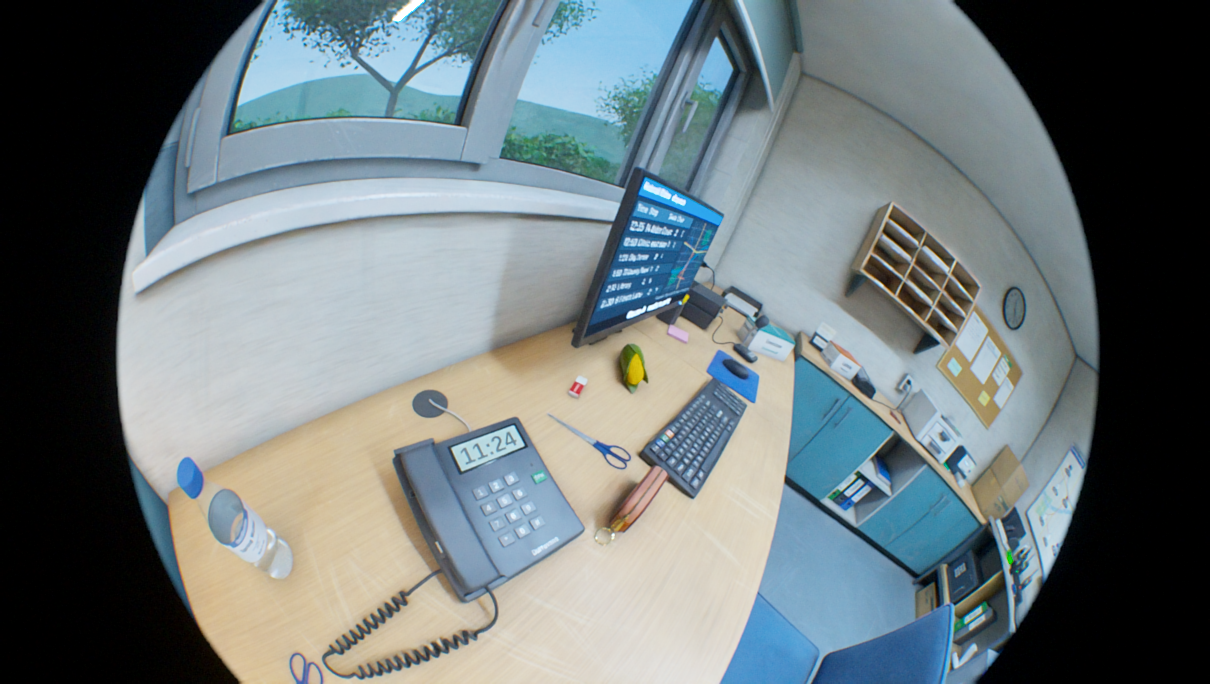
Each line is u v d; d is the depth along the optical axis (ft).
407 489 0.934
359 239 0.925
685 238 2.071
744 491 1.813
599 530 1.313
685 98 2.441
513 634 0.781
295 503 0.717
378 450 1.166
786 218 5.246
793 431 5.041
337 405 1.193
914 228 3.261
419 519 0.891
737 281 6.307
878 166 3.615
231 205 0.406
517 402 1.813
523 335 2.345
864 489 4.453
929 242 3.149
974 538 2.128
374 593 0.662
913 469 3.668
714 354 3.427
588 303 1.578
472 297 1.692
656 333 3.310
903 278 3.511
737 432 2.341
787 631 1.618
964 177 2.211
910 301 4.058
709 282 6.598
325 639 0.371
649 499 1.271
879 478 4.255
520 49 1.093
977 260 2.632
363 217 0.856
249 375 0.651
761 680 1.203
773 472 2.062
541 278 2.121
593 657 0.786
